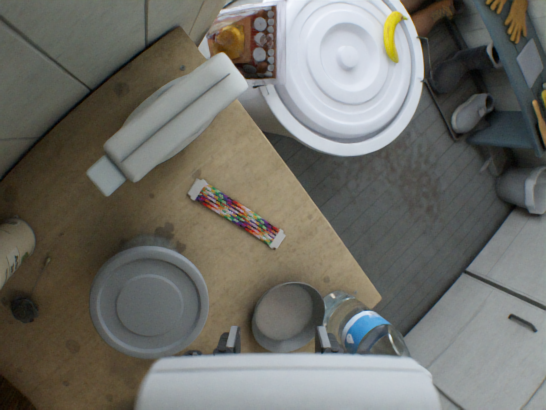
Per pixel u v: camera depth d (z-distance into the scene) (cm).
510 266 166.5
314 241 50.6
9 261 29.5
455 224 181.1
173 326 34.6
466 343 148.5
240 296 48.5
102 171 15.7
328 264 52.1
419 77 92.9
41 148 36.9
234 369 7.0
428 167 167.8
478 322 152.5
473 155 177.4
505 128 157.2
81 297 41.4
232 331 25.5
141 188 41.7
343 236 158.4
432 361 156.9
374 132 93.7
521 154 182.6
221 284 47.3
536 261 156.5
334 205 154.0
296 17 78.2
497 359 131.3
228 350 22.4
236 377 6.7
